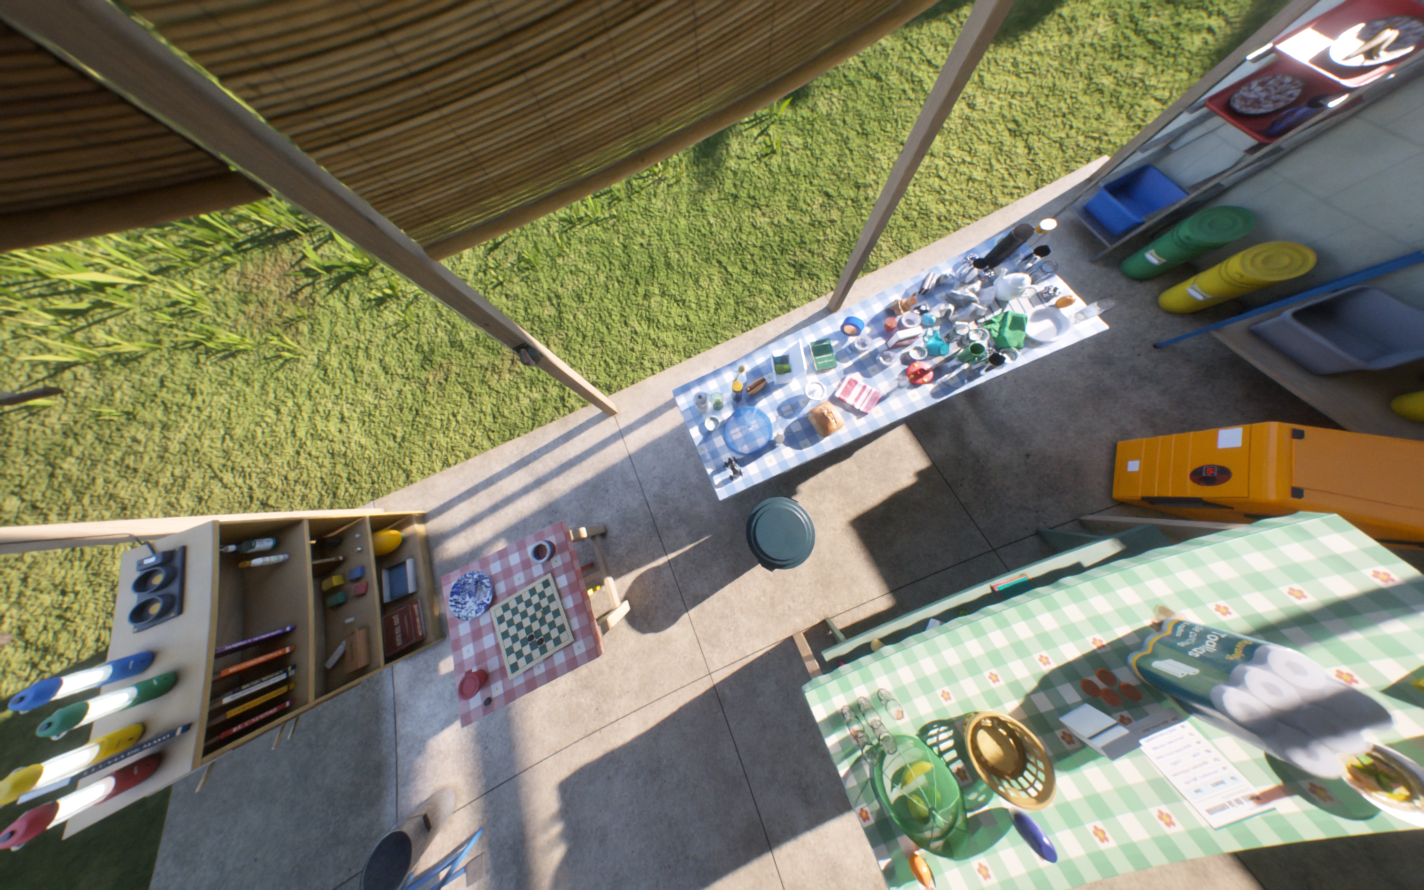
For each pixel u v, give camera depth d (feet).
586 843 7.198
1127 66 10.073
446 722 7.999
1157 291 8.528
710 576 8.060
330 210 3.046
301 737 8.308
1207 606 5.074
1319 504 5.762
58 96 2.456
